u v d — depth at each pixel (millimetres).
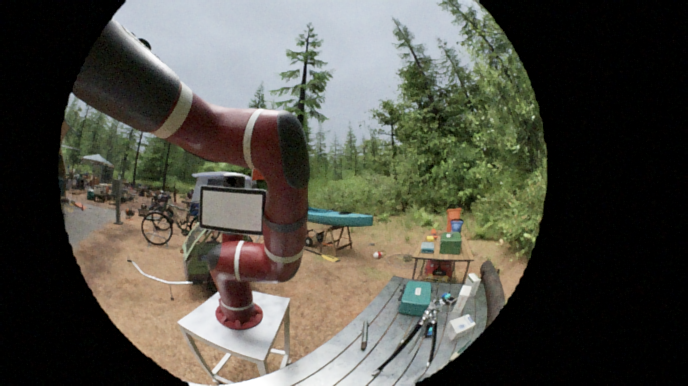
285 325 592
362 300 1370
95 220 1584
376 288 1585
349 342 312
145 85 100
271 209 275
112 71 55
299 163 241
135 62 76
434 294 454
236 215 516
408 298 428
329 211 3471
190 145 217
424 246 1092
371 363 195
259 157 224
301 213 291
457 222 1270
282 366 434
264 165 228
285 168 229
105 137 17227
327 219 3200
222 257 390
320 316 1154
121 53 54
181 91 157
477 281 304
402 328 318
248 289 480
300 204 278
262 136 216
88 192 2549
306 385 138
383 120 10927
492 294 386
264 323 438
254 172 1866
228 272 378
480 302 210
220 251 403
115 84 66
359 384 116
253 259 399
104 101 64
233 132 220
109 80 56
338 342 319
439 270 1228
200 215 500
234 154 232
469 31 3172
